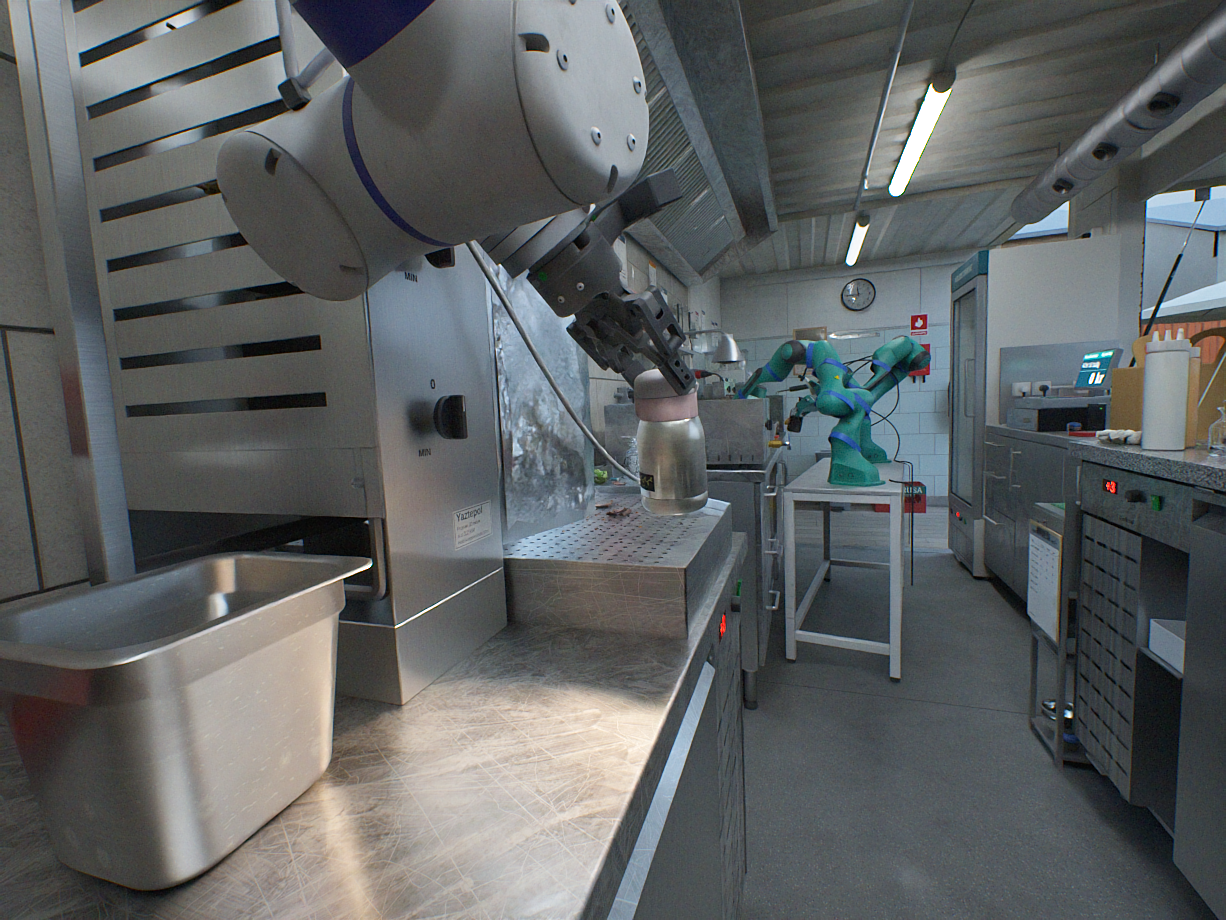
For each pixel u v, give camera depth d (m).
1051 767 1.578
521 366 0.666
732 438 1.901
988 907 1.161
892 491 2.013
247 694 0.317
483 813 0.346
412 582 0.492
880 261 5.138
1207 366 1.627
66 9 0.523
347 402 0.459
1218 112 2.250
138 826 0.281
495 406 0.635
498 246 0.434
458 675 0.529
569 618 0.629
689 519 0.885
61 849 0.304
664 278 3.420
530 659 0.556
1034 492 2.394
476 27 0.220
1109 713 1.343
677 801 0.527
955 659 2.235
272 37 0.445
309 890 0.295
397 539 0.474
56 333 0.409
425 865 0.308
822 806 1.469
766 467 1.929
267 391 0.488
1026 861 1.270
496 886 0.292
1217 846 0.980
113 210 0.588
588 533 0.820
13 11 0.387
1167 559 1.188
